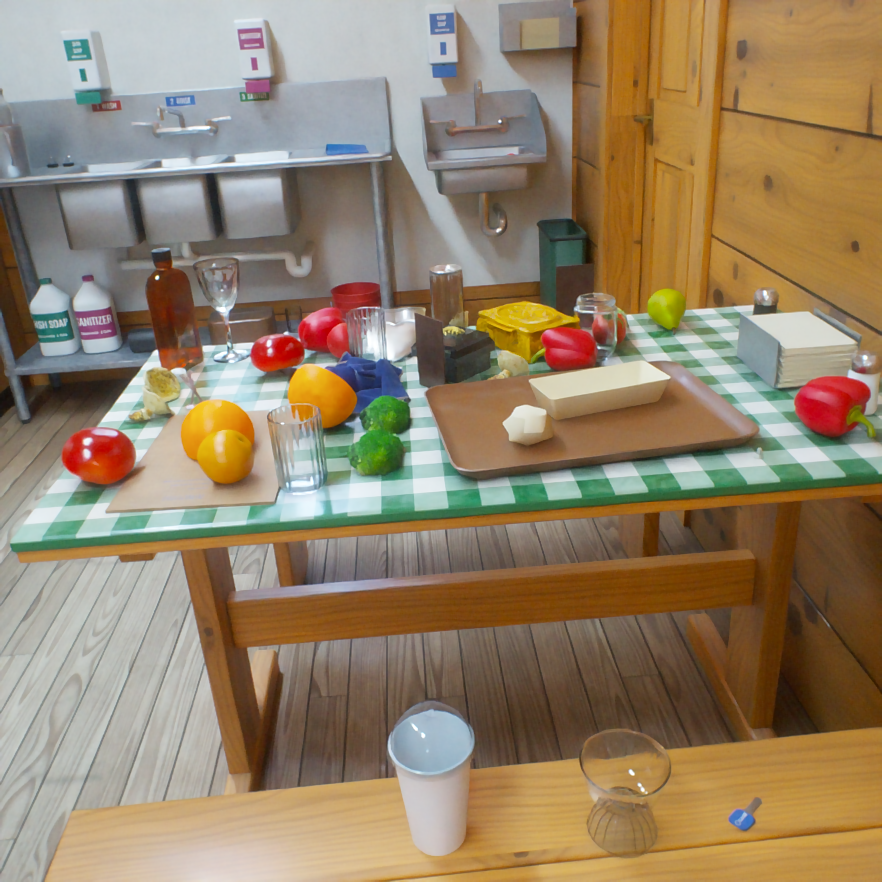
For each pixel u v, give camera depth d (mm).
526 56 3268
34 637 2067
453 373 1382
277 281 3577
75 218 3023
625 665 1848
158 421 1316
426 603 1482
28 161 3062
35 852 1499
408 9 3179
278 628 1487
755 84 1703
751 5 1693
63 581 2285
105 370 3710
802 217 1548
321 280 3585
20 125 3013
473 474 1062
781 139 1608
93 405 3457
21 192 3374
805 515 1630
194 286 3566
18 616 2151
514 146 3335
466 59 3261
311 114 3282
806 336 1292
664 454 1098
